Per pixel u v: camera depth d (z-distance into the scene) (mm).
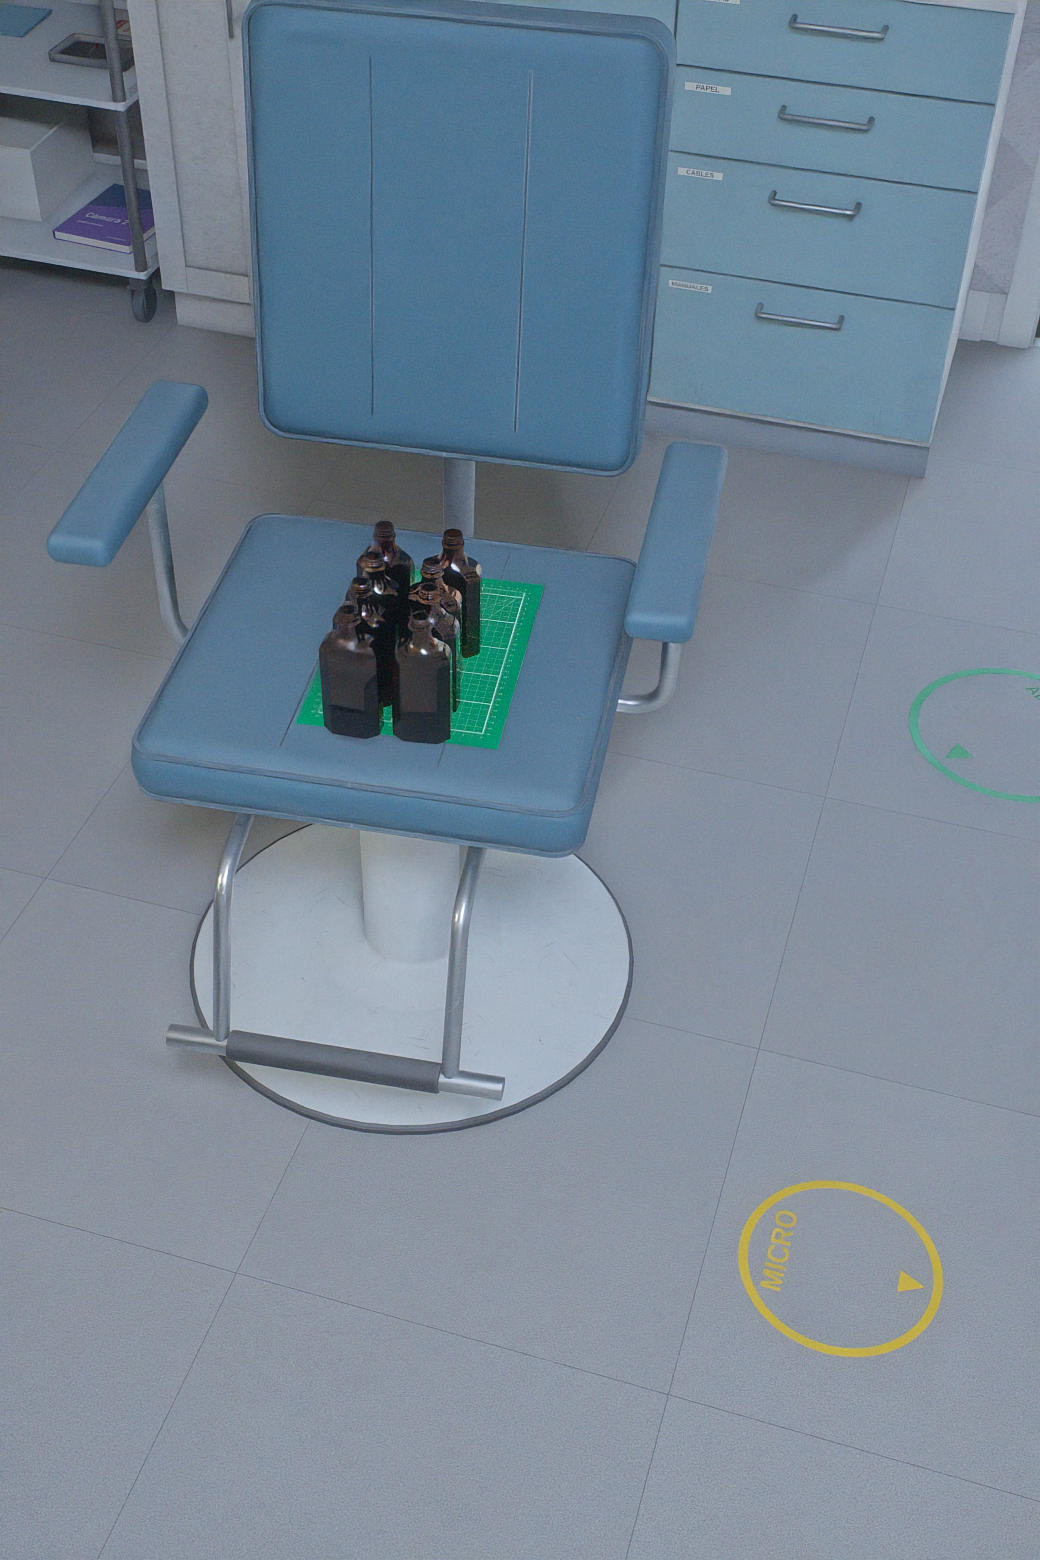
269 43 1939
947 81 2838
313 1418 1947
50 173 3741
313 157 1997
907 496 3307
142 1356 1997
